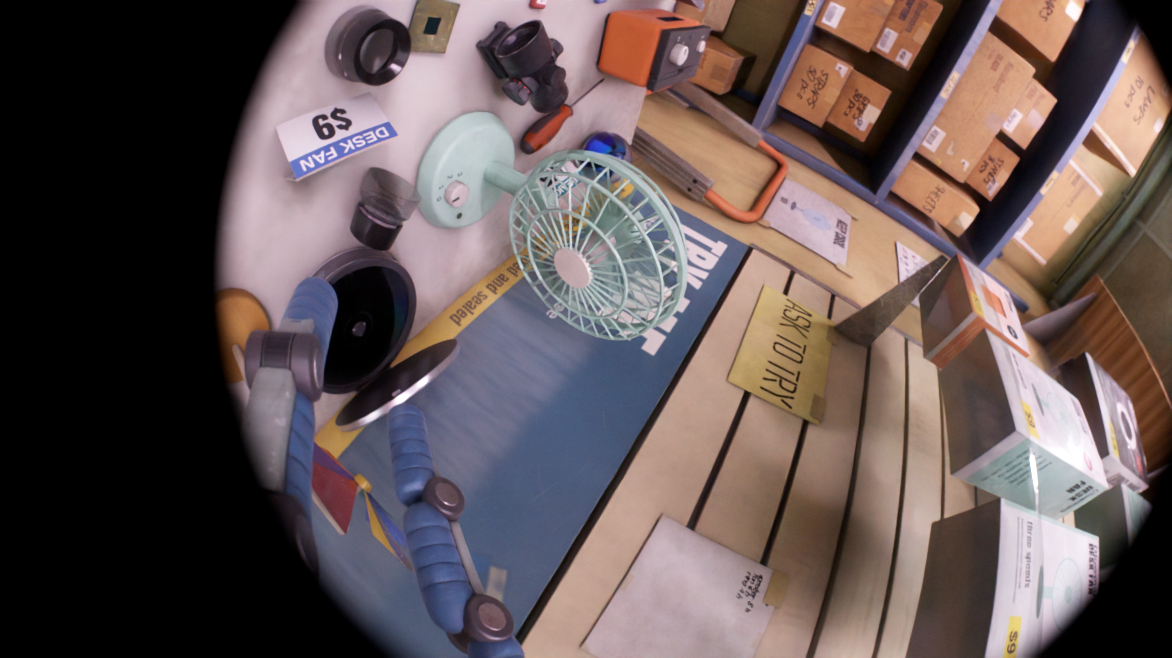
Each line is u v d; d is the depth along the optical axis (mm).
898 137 1099
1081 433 255
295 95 112
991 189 988
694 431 387
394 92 189
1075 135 699
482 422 310
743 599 269
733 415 418
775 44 1277
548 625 203
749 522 331
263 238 126
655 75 390
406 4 153
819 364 517
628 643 212
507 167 314
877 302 529
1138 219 919
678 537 298
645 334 460
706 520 321
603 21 366
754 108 1376
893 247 940
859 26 883
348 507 91
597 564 258
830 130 1393
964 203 1004
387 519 125
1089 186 776
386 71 146
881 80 1207
